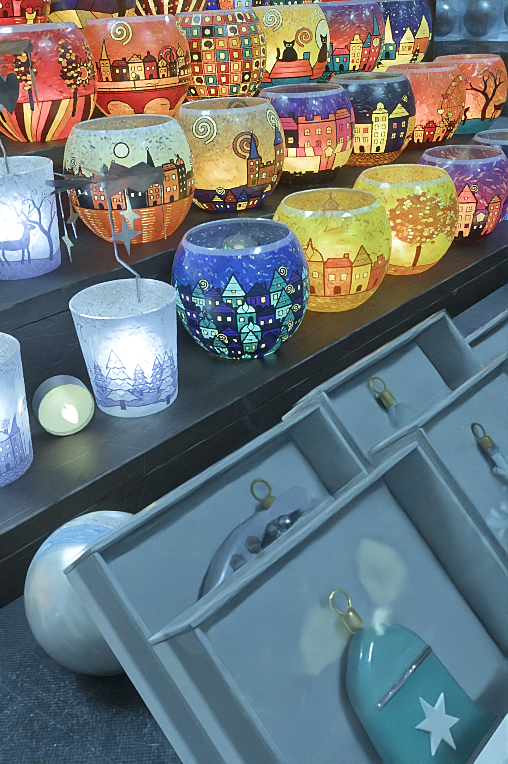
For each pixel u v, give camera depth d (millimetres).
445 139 896
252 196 666
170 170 573
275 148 653
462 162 742
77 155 567
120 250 594
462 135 965
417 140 885
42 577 319
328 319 632
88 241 621
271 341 553
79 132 568
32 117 622
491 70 924
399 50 979
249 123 632
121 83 682
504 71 940
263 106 645
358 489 257
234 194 657
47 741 316
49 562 320
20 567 415
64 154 588
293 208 608
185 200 599
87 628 308
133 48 668
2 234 520
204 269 524
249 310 526
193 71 760
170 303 475
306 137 708
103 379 485
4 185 502
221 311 528
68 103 626
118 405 493
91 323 462
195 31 743
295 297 541
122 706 329
